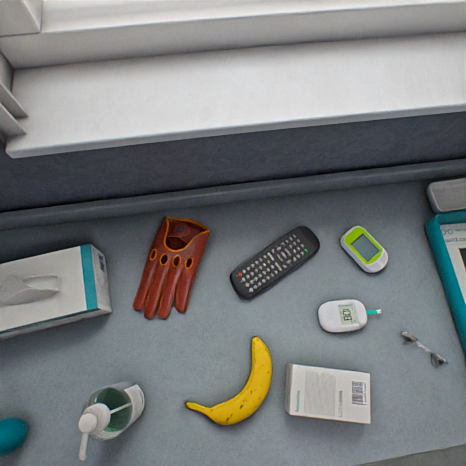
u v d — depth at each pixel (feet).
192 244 2.046
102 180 1.881
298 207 2.259
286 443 1.783
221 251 2.140
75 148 1.509
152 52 1.655
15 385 1.843
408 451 1.784
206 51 1.688
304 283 2.083
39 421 1.787
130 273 2.076
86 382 1.859
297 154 1.924
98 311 1.860
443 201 2.294
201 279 2.075
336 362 1.930
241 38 1.652
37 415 1.796
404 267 2.135
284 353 1.940
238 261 2.120
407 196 2.310
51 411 1.805
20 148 1.466
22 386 1.842
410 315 2.032
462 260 2.146
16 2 1.333
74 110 1.541
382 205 2.281
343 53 1.708
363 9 1.592
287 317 2.010
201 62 1.660
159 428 1.792
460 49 1.743
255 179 2.146
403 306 2.050
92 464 1.727
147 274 1.981
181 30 1.563
